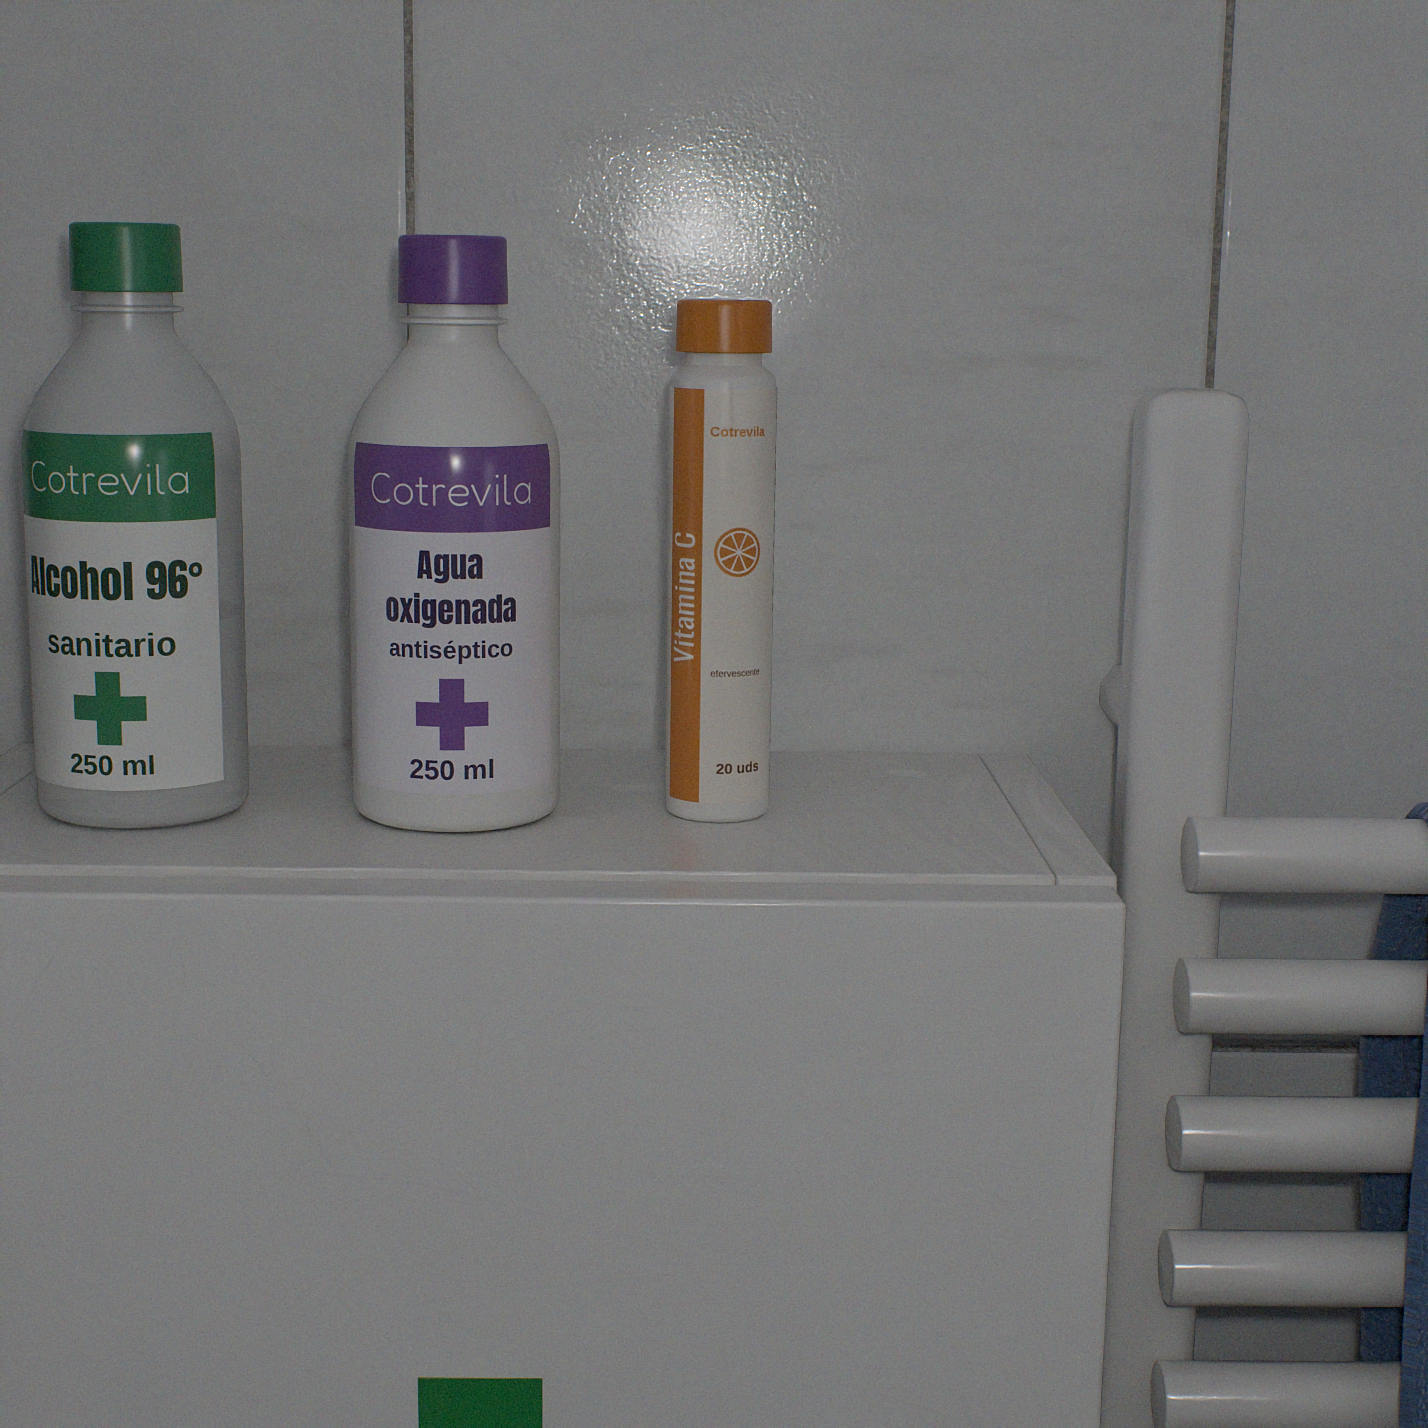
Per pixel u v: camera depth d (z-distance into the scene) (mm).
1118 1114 658
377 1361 567
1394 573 705
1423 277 687
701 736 610
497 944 547
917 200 681
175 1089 553
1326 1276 642
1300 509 700
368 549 589
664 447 694
